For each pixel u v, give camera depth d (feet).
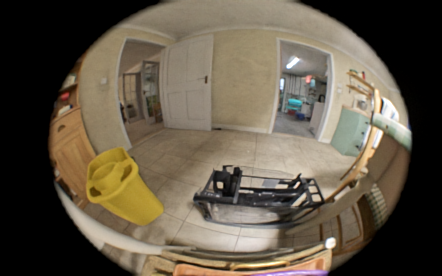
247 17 1.663
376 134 0.500
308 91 13.299
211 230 1.439
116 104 2.686
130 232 0.859
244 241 1.217
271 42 3.118
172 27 1.991
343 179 2.357
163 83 4.920
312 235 1.027
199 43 3.297
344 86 3.112
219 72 4.841
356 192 0.414
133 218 0.950
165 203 1.886
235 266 0.211
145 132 5.987
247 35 3.101
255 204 1.357
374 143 0.557
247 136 5.616
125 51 2.467
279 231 1.345
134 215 0.975
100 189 0.572
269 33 2.708
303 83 12.827
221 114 6.230
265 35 2.874
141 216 1.112
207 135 5.587
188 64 4.137
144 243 0.225
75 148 0.727
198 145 4.543
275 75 4.291
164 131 6.110
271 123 5.758
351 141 3.220
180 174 2.861
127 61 4.241
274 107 5.233
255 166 3.352
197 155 3.834
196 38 3.052
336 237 0.659
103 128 2.376
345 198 0.506
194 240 1.176
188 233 1.305
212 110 6.215
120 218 1.059
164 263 0.170
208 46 3.364
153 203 1.393
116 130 3.071
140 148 4.054
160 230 1.213
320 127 5.233
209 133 5.855
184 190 2.341
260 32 2.790
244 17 1.688
